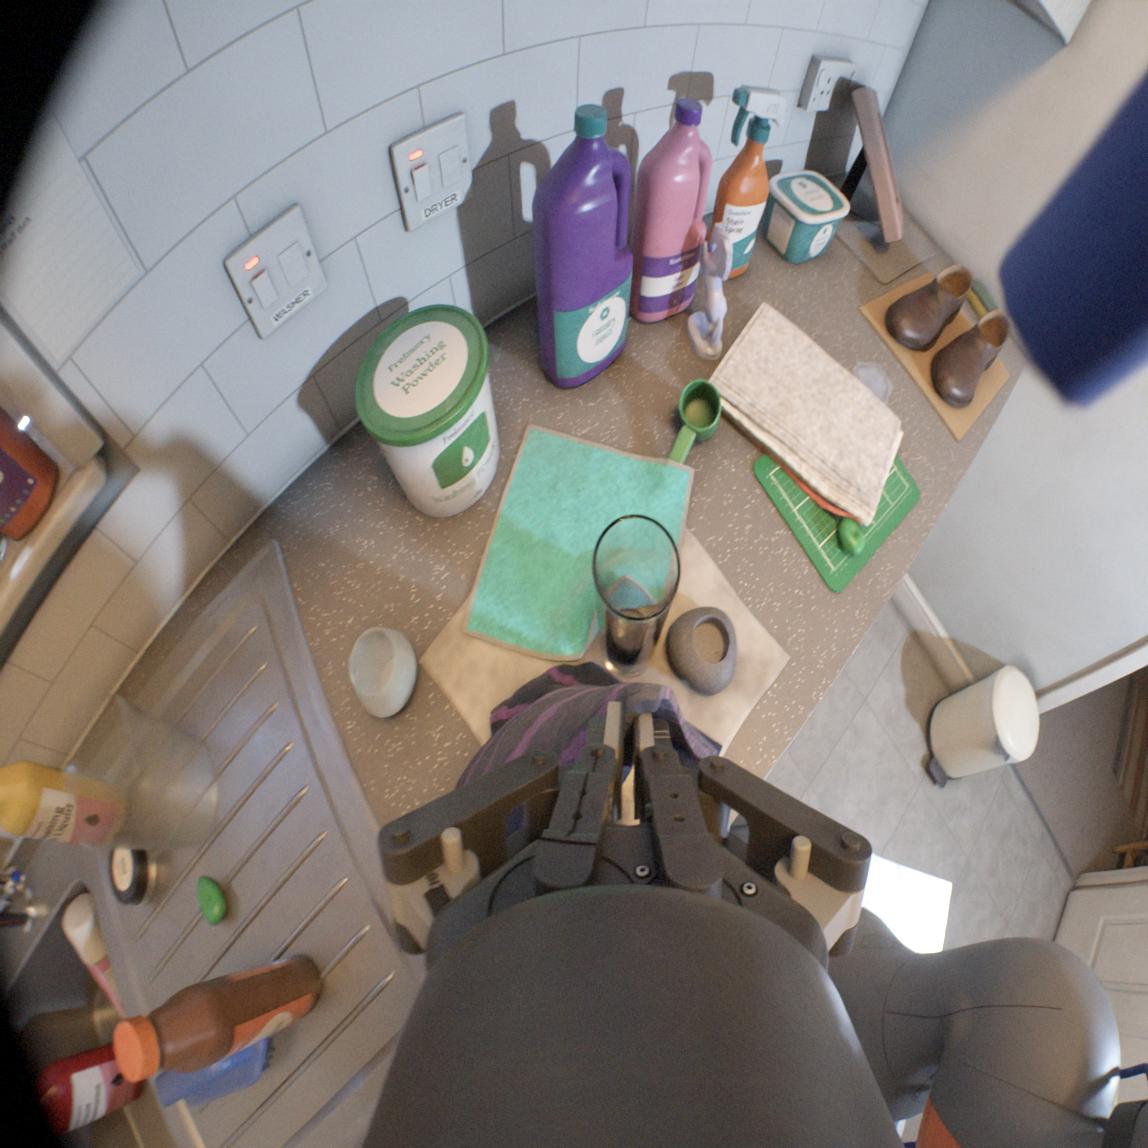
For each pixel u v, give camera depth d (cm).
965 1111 24.0
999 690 125.0
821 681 52.0
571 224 38.5
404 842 8.6
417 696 41.5
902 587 163.3
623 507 52.5
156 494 27.0
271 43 16.2
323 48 19.9
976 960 33.8
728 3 44.4
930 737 153.9
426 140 32.8
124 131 10.0
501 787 11.3
